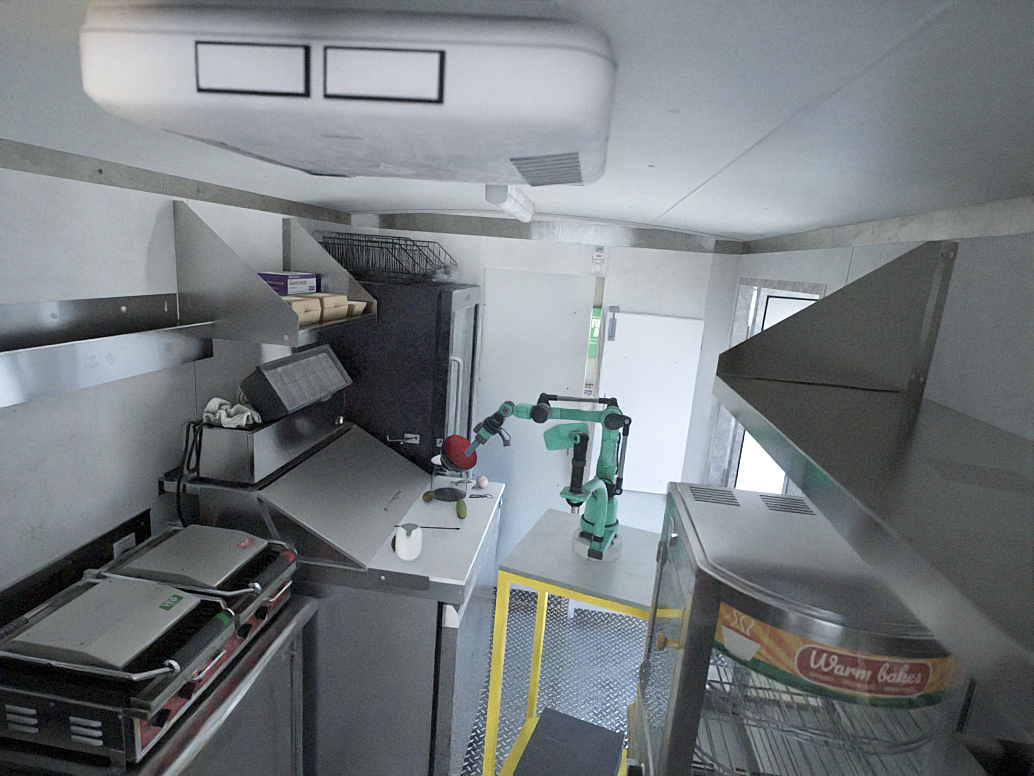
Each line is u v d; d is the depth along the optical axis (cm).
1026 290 85.7
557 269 278.0
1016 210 89.2
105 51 55.3
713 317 269.3
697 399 279.6
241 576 141.0
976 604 37.1
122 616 115.9
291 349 233.7
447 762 171.7
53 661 105.5
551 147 58.3
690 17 46.9
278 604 153.7
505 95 51.3
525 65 50.6
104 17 55.1
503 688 260.2
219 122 59.1
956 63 48.5
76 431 137.4
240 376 200.8
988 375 91.9
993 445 77.3
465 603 169.9
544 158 62.5
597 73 51.5
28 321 122.6
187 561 137.2
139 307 152.4
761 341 113.3
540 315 289.5
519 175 73.4
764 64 54.7
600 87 52.0
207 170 154.3
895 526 48.4
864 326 110.2
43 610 120.3
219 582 133.4
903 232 121.6
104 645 108.2
